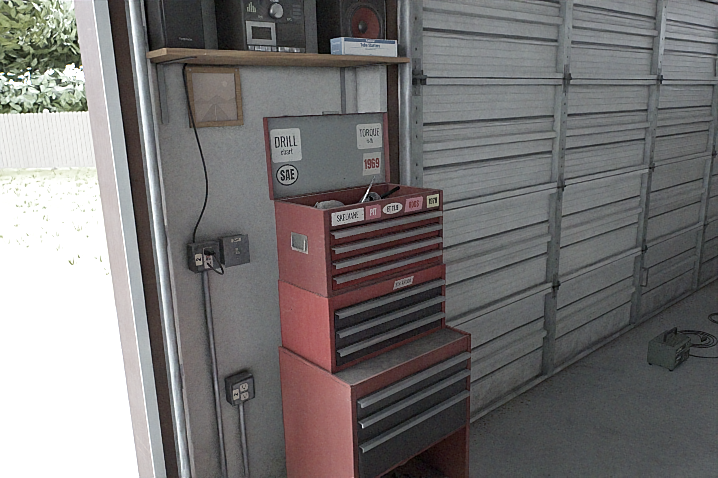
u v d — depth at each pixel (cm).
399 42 241.9
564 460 279.8
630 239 416.9
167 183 202.4
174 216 206.0
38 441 309.9
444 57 259.5
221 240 216.0
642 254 423.6
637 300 431.2
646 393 340.5
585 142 353.0
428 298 226.3
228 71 208.7
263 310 237.5
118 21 169.6
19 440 311.4
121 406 344.0
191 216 210.2
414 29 238.9
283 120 209.5
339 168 229.2
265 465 251.1
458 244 289.6
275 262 237.6
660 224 447.8
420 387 211.4
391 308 212.4
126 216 179.2
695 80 437.2
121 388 366.4
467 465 239.8
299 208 196.0
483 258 299.4
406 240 213.4
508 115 297.6
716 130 481.7
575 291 375.7
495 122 291.2
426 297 224.4
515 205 314.9
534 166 320.8
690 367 371.2
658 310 461.4
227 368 230.5
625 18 360.6
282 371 221.1
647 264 443.6
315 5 230.5
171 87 197.9
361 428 194.2
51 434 316.2
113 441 307.7
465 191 284.4
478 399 321.2
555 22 307.2
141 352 189.4
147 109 167.6
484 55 277.4
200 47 178.8
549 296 347.9
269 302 238.8
